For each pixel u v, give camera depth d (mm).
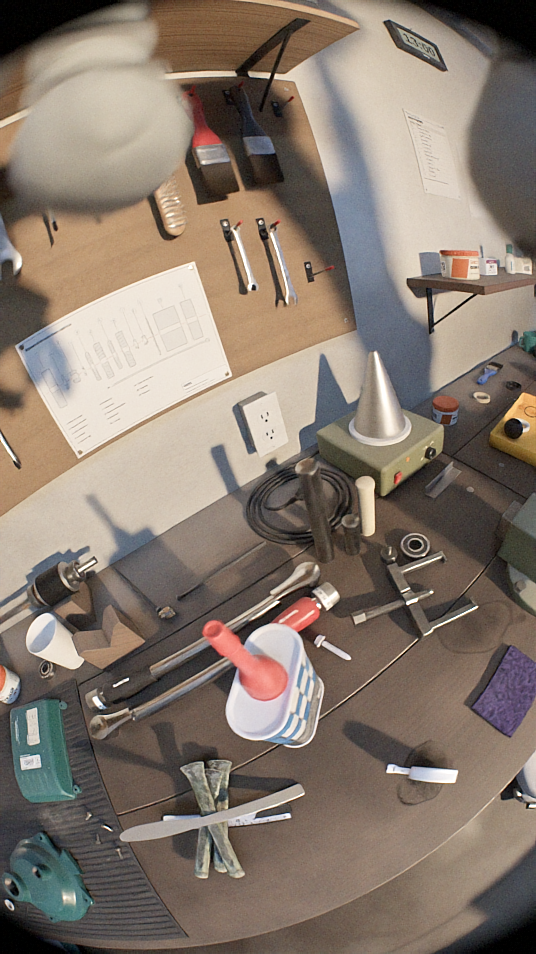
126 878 146
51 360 367
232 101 234
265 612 425
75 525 524
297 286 511
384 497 562
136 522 595
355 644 379
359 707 314
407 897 324
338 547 507
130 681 367
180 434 561
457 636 342
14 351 328
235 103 236
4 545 453
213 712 346
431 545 459
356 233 520
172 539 614
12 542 461
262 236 429
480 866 327
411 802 205
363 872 148
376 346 700
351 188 454
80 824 207
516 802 478
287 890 143
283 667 231
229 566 524
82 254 314
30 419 387
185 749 309
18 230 239
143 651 436
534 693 241
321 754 280
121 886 133
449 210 587
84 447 457
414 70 253
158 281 394
